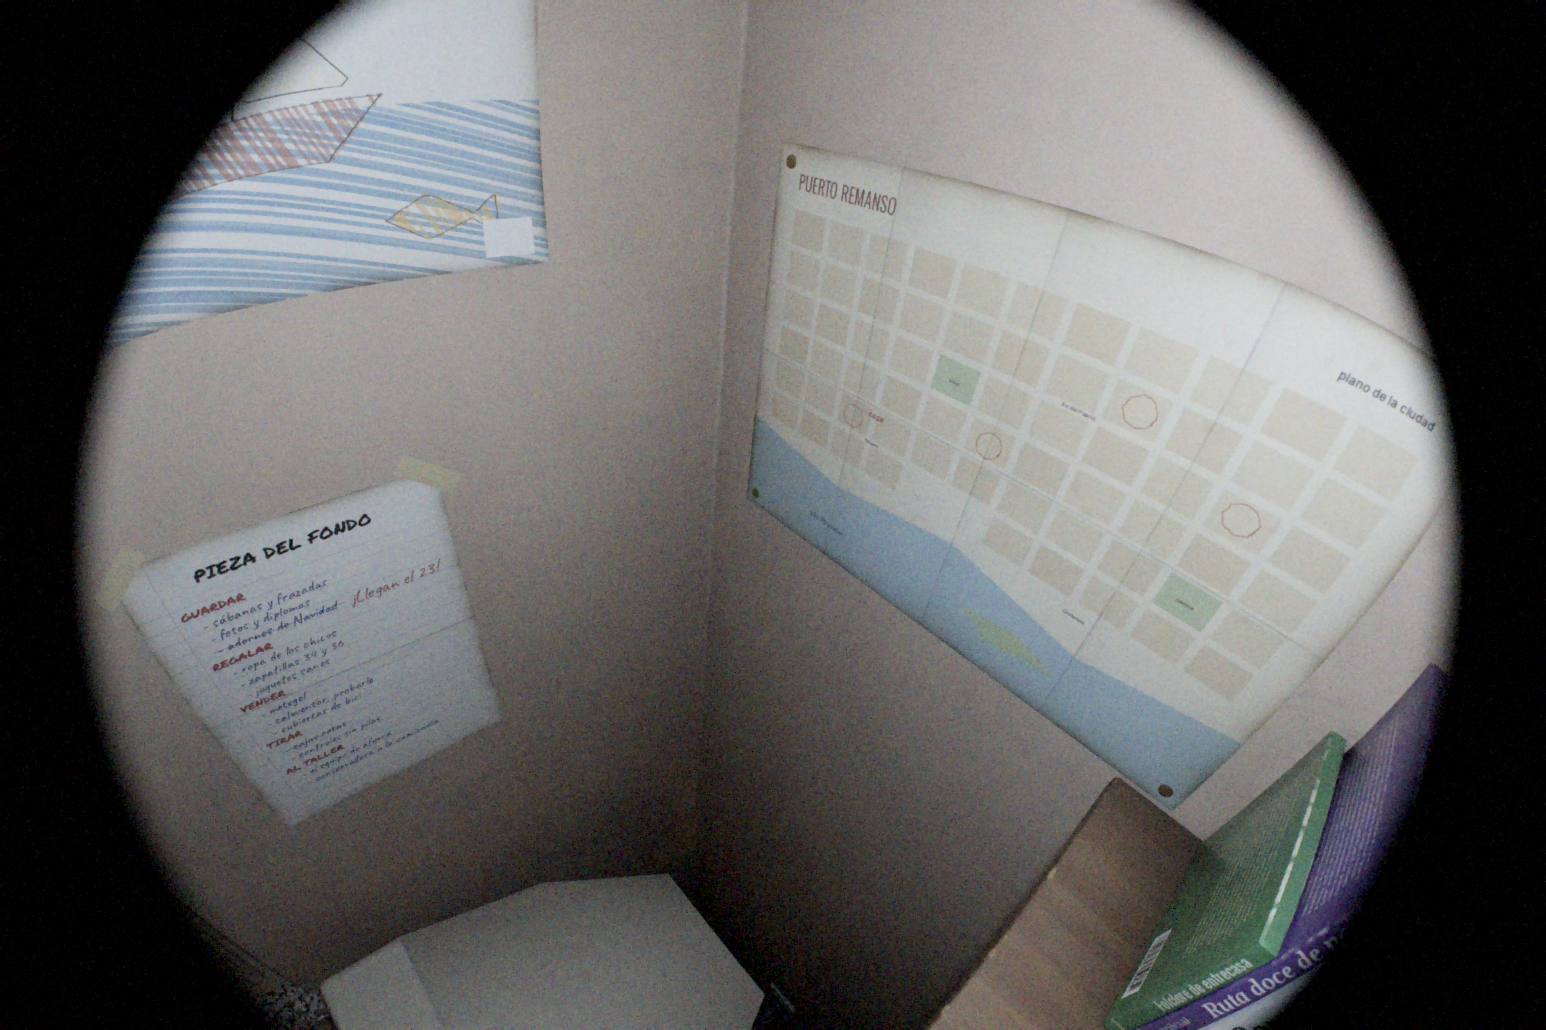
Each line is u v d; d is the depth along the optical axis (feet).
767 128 1.297
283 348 0.992
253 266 0.885
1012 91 0.902
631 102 1.170
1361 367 0.697
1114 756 1.240
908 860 2.007
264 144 0.795
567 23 1.001
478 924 1.943
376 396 1.158
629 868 3.325
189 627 1.102
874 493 1.484
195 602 1.089
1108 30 0.757
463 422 1.320
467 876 2.282
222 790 1.335
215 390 0.944
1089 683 1.225
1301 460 0.801
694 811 3.500
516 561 1.635
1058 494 1.129
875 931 2.401
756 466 1.806
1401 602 0.748
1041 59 0.847
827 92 1.150
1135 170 0.823
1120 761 1.233
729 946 4.261
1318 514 0.807
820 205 1.276
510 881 2.527
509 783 2.147
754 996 2.042
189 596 1.075
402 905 2.092
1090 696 1.234
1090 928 0.988
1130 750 1.205
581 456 1.594
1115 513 1.057
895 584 1.549
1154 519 1.007
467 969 1.814
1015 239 1.000
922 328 1.211
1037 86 0.870
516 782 2.173
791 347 1.510
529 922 1.994
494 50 0.949
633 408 1.625
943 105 0.995
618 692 2.307
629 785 2.779
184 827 1.291
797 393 1.556
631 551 1.927
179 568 1.036
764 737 2.466
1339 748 0.831
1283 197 0.693
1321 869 0.654
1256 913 0.669
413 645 1.540
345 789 1.618
